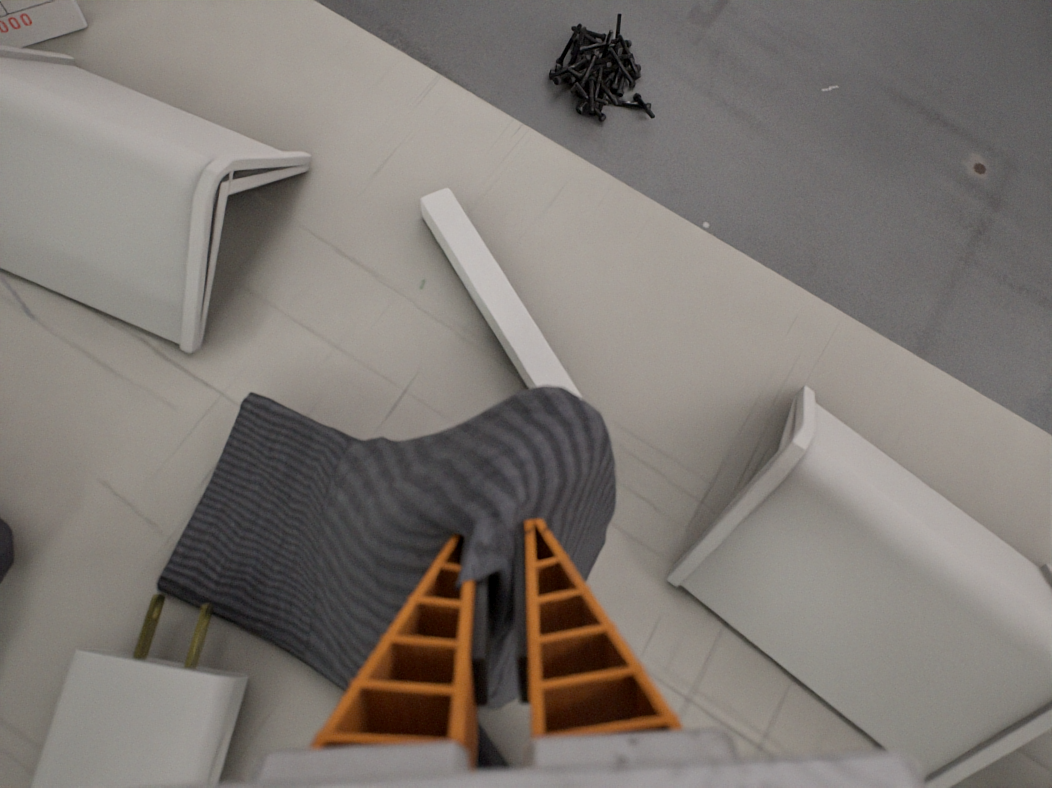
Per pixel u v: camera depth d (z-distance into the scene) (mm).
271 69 271
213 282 245
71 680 185
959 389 254
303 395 236
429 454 163
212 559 215
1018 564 223
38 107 212
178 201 212
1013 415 253
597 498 173
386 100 271
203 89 266
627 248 261
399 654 117
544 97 1341
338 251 252
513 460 144
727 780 70
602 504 180
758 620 219
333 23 279
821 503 198
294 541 211
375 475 174
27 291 239
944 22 1465
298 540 210
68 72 250
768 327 256
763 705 219
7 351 233
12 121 213
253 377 237
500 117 273
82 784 177
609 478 175
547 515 150
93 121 212
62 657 209
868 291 1275
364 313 246
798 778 69
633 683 108
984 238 1324
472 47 1361
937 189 1347
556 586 134
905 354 257
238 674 205
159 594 202
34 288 240
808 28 1435
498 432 152
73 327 237
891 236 1311
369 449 187
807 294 261
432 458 160
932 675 202
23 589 213
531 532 140
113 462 226
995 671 195
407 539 148
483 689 119
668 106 1356
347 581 174
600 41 1388
